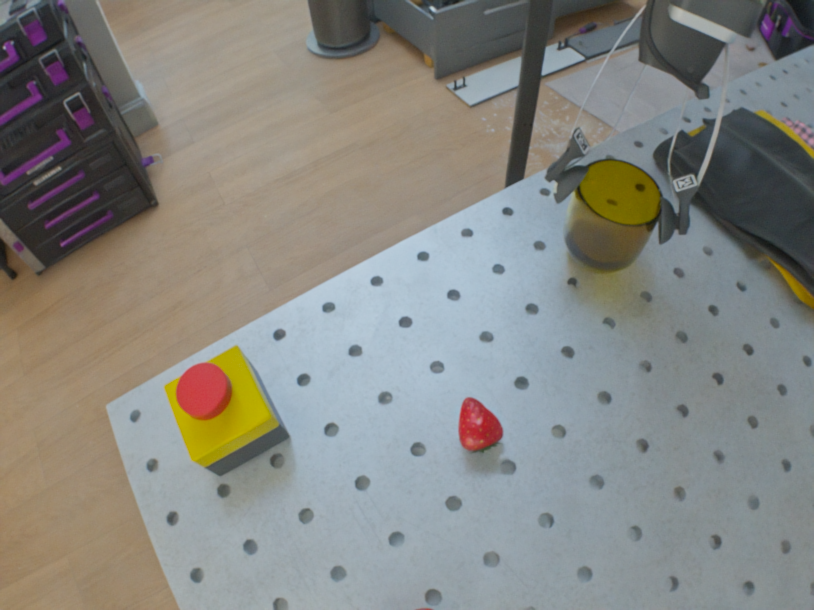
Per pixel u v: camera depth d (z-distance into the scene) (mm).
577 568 335
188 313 1346
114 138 1288
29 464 1126
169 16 2271
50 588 962
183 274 1413
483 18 1688
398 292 459
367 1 1989
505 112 1708
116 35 2236
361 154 1622
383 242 1438
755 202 477
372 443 391
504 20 1754
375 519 361
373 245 1434
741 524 339
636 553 337
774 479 353
